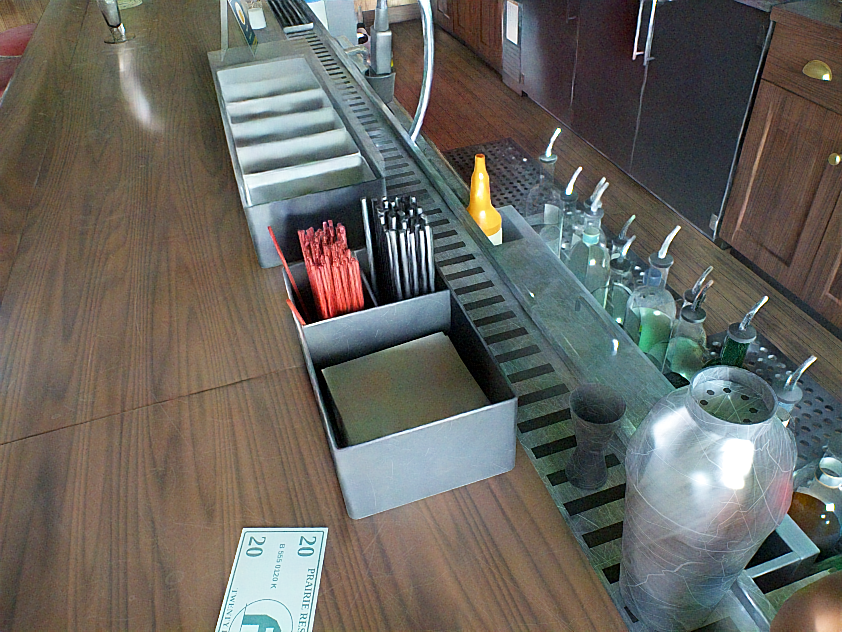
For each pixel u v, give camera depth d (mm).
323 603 453
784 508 344
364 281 599
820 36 1806
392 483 488
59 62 1403
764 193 2185
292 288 641
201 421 592
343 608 450
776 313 2256
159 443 575
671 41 2431
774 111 2068
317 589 461
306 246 571
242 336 680
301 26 1586
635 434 383
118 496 534
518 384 630
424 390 541
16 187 951
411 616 443
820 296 2066
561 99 3336
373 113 1164
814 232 2026
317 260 552
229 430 582
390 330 587
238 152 842
